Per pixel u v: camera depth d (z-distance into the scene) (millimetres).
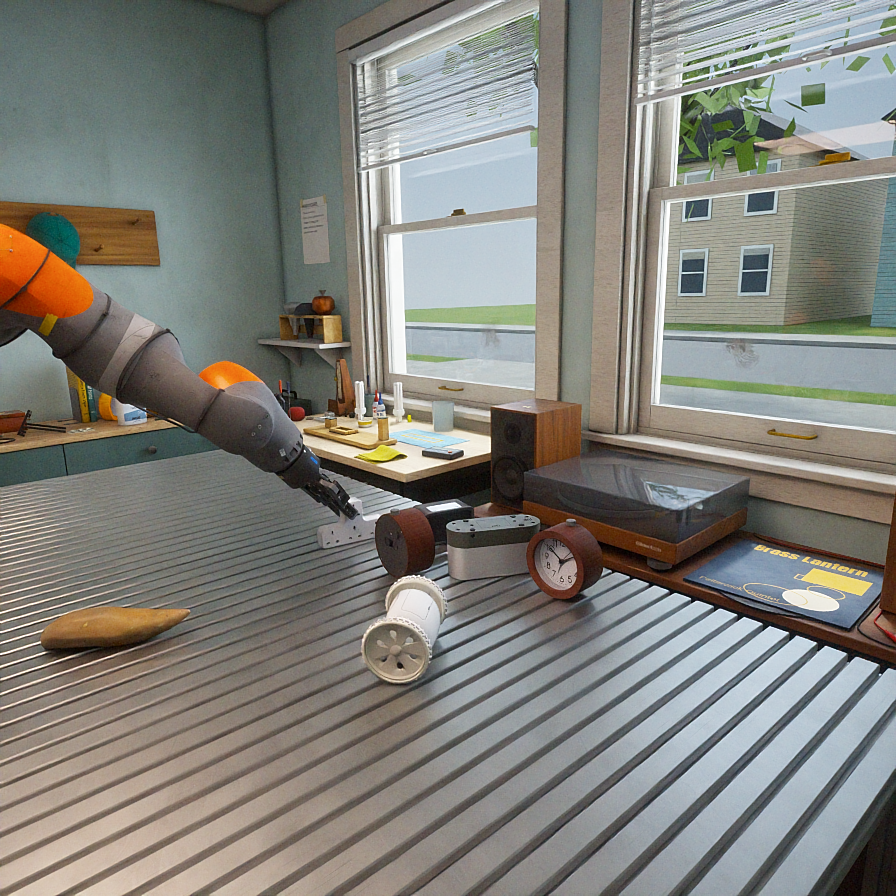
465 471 2039
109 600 1080
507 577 1148
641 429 1998
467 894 544
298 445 1189
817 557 1504
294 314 2936
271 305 3232
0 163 2425
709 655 883
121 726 762
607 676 847
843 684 814
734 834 610
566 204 1987
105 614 920
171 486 1720
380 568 1183
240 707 802
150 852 596
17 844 600
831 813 616
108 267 2720
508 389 2370
